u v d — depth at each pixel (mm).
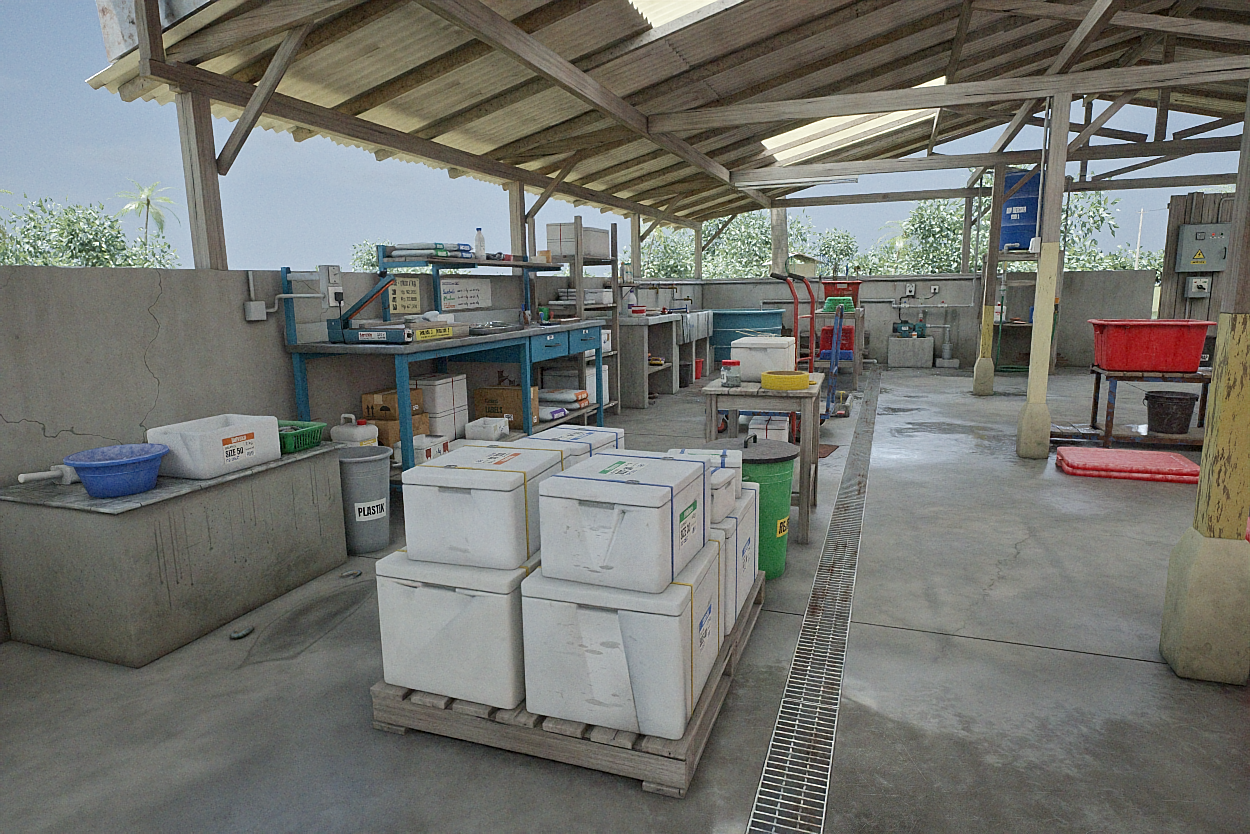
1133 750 1725
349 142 4456
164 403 2850
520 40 3364
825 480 4143
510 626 1706
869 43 5040
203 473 2379
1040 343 4478
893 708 1913
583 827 1510
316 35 3080
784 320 10456
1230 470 1943
